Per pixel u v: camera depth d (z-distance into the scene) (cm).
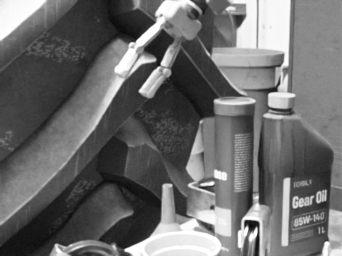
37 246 99.3
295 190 87.0
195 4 74.1
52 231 99.8
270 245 89.4
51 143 86.0
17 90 80.1
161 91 105.3
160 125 109.4
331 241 99.3
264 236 78.6
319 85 249.1
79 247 69.1
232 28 296.3
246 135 82.3
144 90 76.4
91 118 87.5
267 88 264.5
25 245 96.8
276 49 309.4
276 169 84.6
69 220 101.0
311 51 245.9
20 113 82.1
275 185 85.7
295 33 247.0
